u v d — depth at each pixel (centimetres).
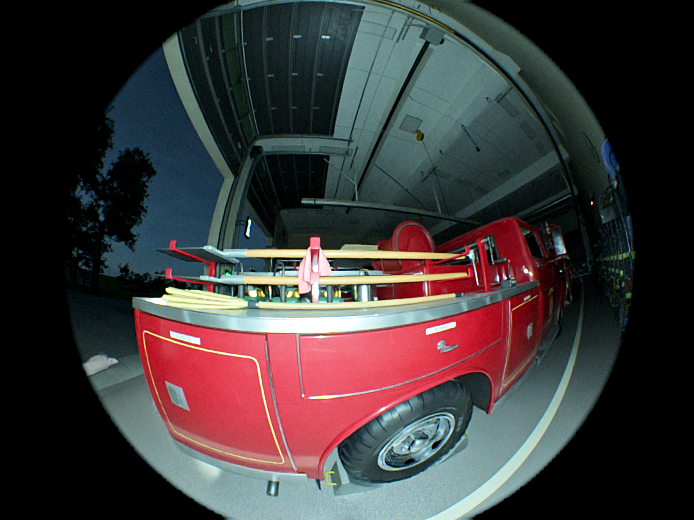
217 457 18.9
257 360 37.3
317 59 182.8
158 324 29.8
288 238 1352.5
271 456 27.1
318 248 50.6
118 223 457.0
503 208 846.8
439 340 49.6
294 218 1077.3
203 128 174.4
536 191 548.0
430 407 46.7
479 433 50.1
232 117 238.8
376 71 230.6
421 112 346.1
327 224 1211.4
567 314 141.9
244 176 410.7
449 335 50.8
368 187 776.2
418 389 43.7
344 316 45.0
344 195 843.8
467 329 53.1
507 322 60.5
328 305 61.6
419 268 107.7
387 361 44.7
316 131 417.5
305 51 156.1
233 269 379.4
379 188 783.9
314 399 38.1
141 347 23.9
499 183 603.6
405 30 96.4
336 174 672.0
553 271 109.2
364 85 276.7
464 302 54.3
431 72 202.9
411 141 474.4
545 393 40.3
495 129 313.9
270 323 40.0
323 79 242.8
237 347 36.8
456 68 163.8
